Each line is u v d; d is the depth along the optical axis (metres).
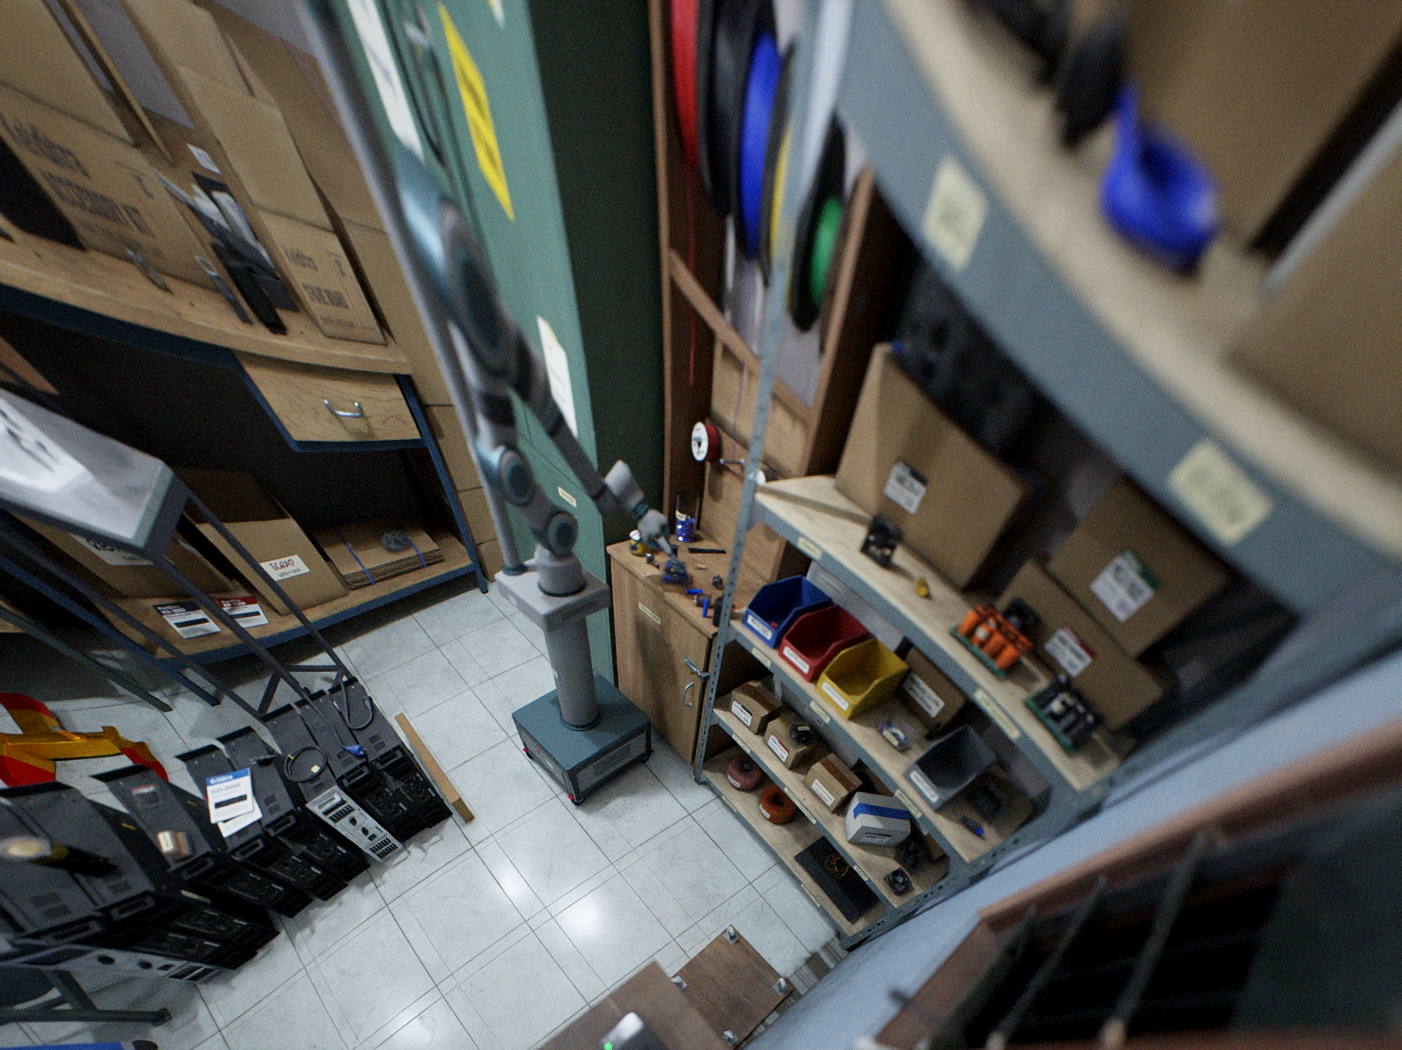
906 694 1.185
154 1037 1.327
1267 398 0.408
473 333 0.626
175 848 1.062
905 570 0.831
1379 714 0.343
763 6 0.669
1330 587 0.413
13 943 0.972
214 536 1.427
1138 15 0.504
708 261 0.888
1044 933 0.729
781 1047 1.216
